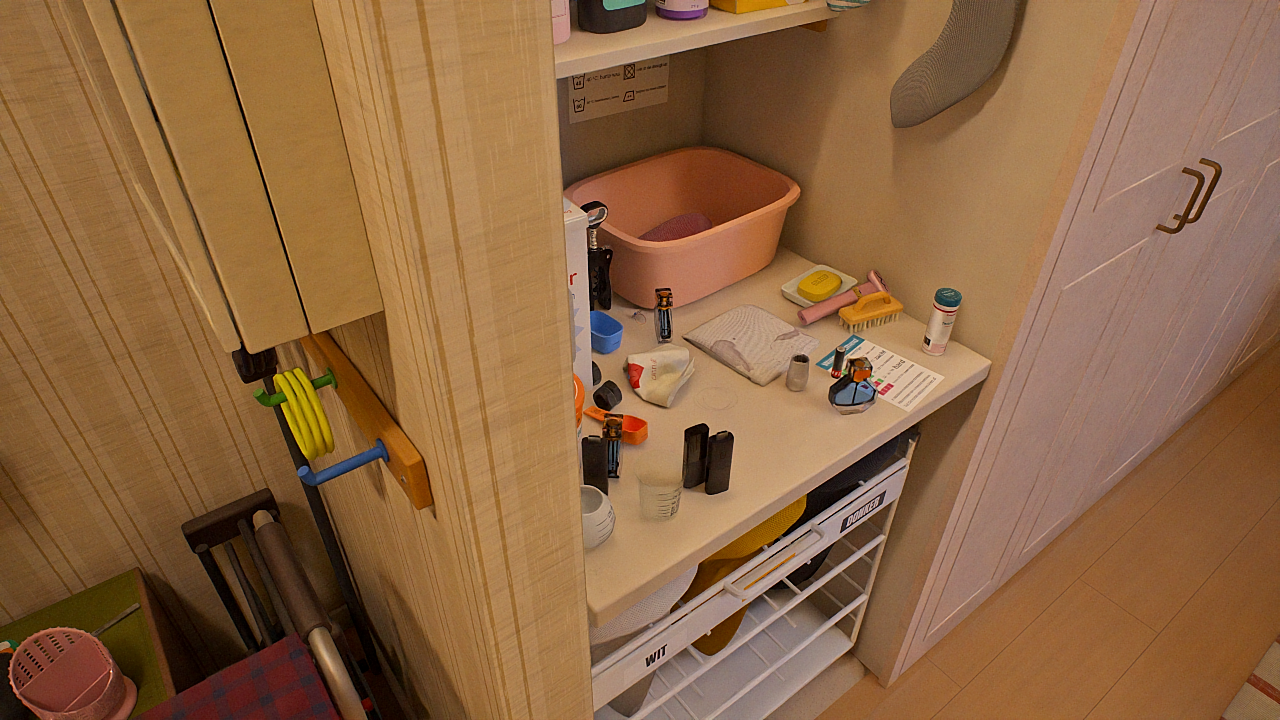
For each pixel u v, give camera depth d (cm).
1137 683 167.4
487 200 44.9
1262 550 196.2
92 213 107.1
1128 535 199.8
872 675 168.5
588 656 78.7
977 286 112.5
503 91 42.1
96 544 131.1
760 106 134.1
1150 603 183.5
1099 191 101.5
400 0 36.6
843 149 123.0
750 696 154.1
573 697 81.1
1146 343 156.2
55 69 97.0
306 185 46.1
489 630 66.0
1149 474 217.2
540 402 56.0
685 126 145.9
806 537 119.6
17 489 119.0
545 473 60.3
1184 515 205.3
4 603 126.5
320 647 69.9
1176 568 191.6
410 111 39.5
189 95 40.1
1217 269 162.1
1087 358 135.8
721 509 90.5
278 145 44.0
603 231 117.3
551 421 57.7
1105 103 89.7
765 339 116.0
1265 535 200.1
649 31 99.3
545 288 50.9
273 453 143.5
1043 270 103.3
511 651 69.6
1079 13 88.6
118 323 116.1
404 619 110.6
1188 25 92.9
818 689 165.9
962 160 107.1
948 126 106.9
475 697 84.4
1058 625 178.7
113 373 119.2
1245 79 114.1
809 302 122.5
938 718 161.0
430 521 68.3
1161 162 110.3
